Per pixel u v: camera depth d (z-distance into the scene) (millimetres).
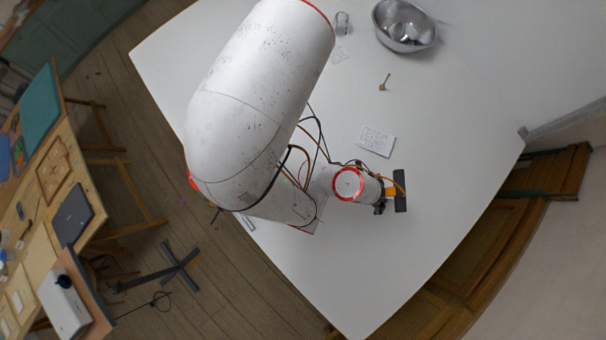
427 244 776
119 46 1863
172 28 935
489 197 812
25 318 676
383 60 910
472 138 856
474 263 1068
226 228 1566
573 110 579
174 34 927
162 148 1662
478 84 909
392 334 1096
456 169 830
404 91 884
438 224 790
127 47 1858
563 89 575
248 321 1446
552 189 844
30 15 978
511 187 1259
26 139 886
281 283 1506
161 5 1969
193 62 894
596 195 618
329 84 880
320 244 771
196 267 1506
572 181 752
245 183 221
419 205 801
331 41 253
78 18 1451
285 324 1450
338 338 1307
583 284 455
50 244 787
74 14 1383
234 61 199
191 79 877
